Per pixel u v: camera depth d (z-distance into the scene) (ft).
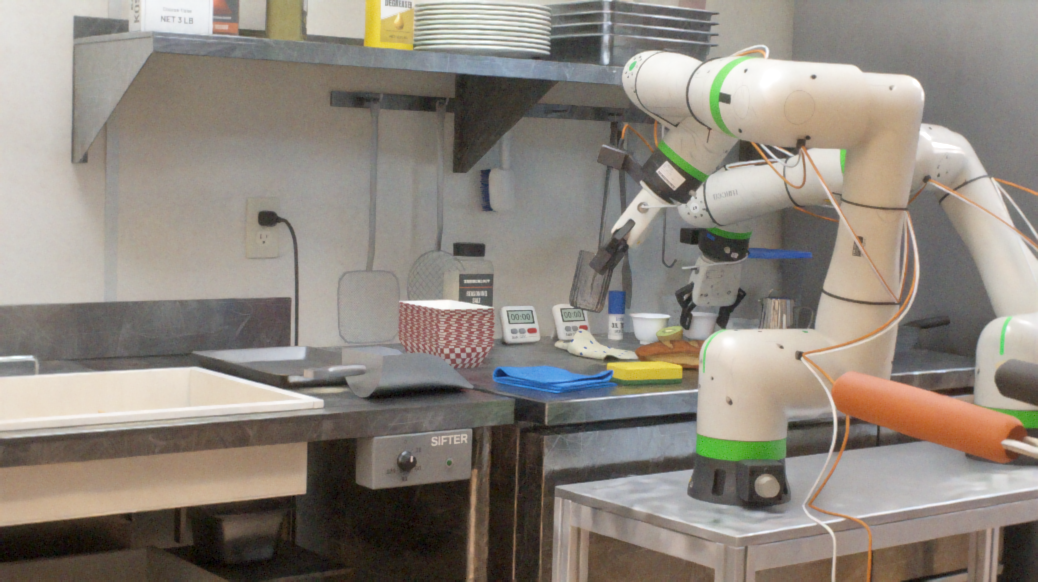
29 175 9.293
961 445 3.309
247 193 10.141
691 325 11.425
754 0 12.641
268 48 8.937
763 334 8.063
